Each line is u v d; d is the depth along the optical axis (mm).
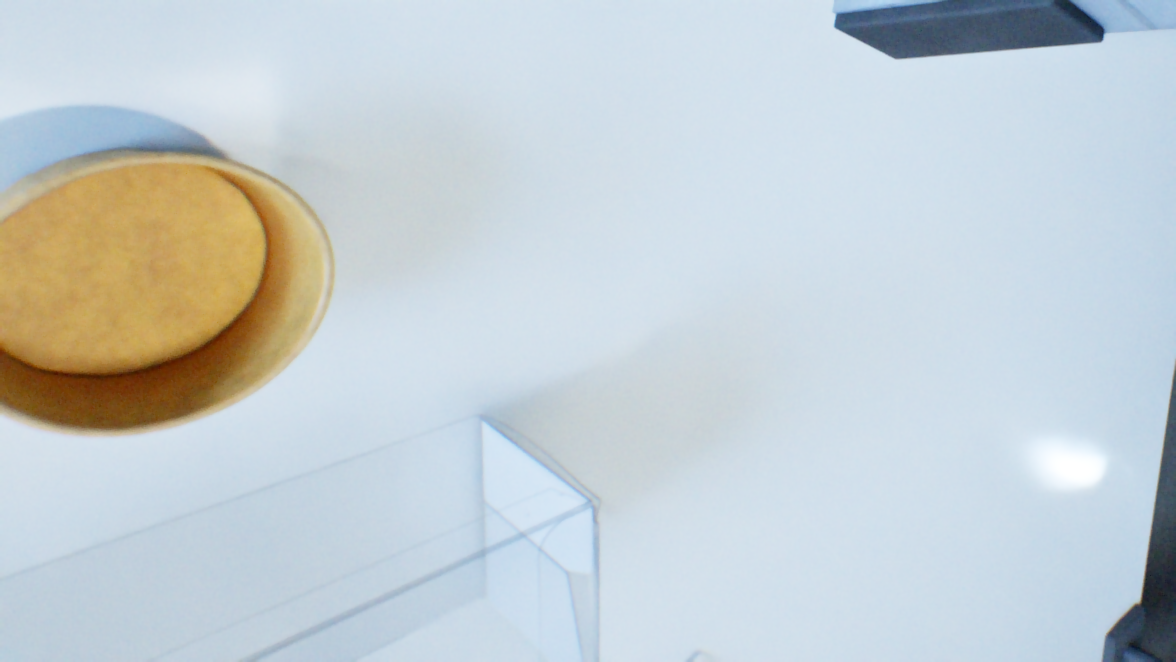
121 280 255
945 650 655
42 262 242
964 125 550
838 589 546
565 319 372
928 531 608
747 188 431
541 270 359
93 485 266
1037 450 702
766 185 440
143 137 259
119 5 249
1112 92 681
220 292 274
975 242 583
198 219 266
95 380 254
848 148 478
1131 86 702
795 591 516
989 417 638
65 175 221
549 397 373
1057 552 764
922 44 127
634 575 425
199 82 266
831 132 466
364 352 315
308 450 308
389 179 310
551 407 375
